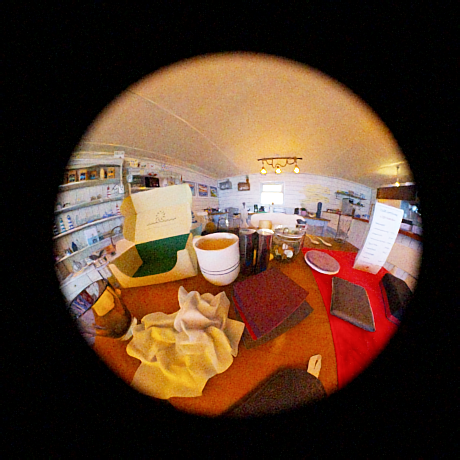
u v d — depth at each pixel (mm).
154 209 236
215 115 432
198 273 194
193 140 802
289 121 428
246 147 1145
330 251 226
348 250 202
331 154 679
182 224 266
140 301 85
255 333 60
